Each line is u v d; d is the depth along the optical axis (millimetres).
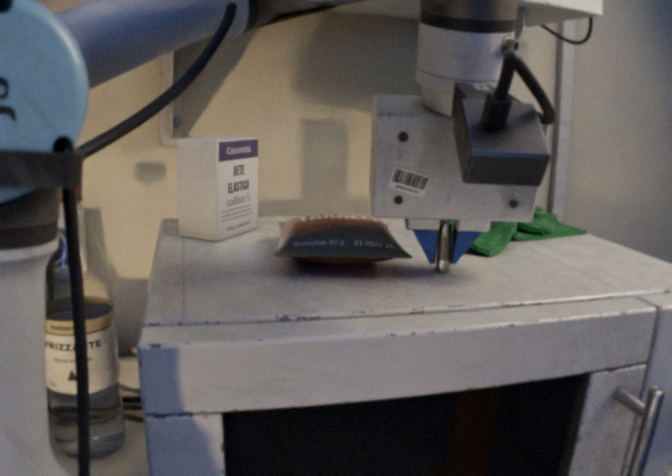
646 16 865
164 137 737
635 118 900
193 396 317
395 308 371
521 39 824
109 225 750
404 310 370
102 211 744
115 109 720
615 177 914
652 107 904
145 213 758
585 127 880
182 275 428
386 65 788
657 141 921
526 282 434
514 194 404
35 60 180
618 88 880
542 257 513
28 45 178
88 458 273
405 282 427
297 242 441
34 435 226
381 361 338
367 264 473
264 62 751
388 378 342
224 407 322
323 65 769
